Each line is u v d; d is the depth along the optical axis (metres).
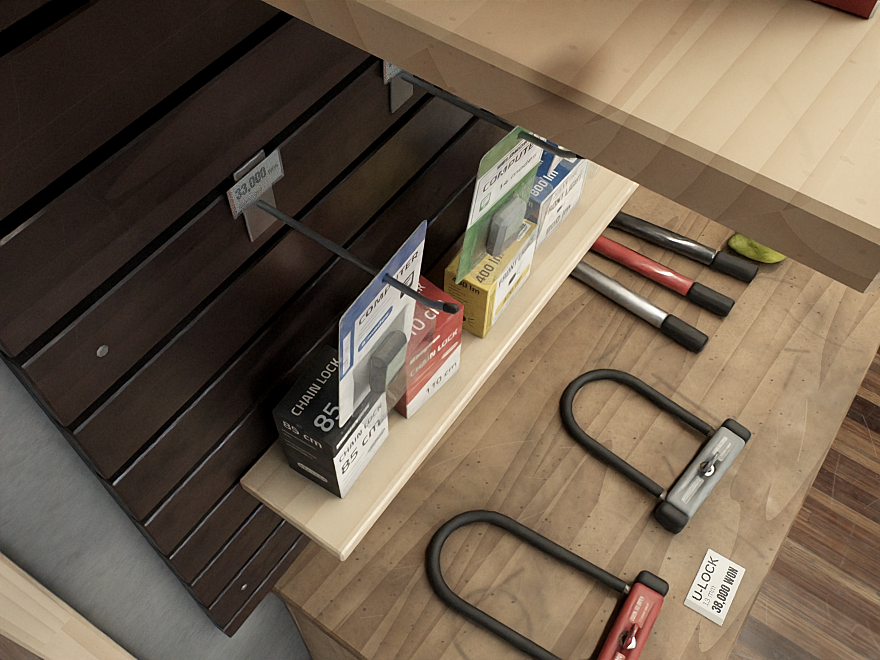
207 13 0.406
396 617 0.916
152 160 0.425
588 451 1.032
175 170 0.444
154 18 0.380
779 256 1.168
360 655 0.895
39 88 0.348
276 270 0.583
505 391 1.078
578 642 0.905
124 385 0.503
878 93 0.187
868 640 1.743
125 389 0.505
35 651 0.563
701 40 0.196
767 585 1.804
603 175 0.894
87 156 0.402
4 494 0.494
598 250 1.195
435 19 0.199
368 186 0.636
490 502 0.993
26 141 0.356
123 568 0.660
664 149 0.180
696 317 1.148
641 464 1.024
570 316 1.146
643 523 0.981
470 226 0.596
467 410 1.062
